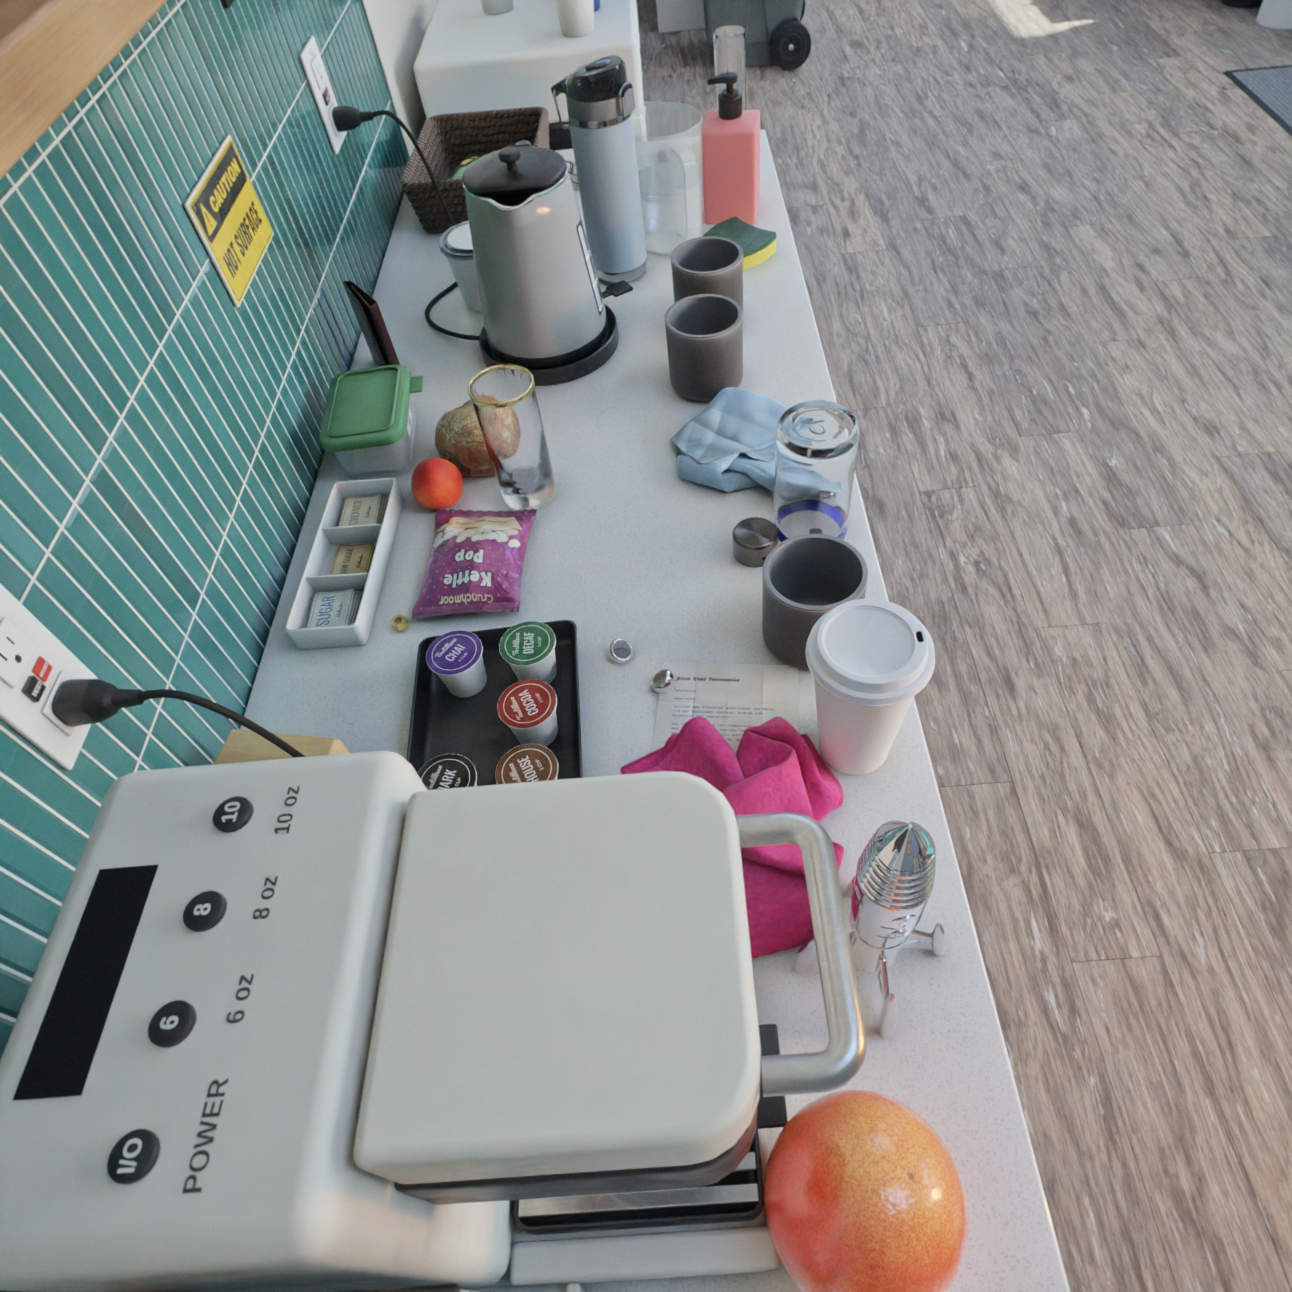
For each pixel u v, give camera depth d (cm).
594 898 34.4
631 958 32.9
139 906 35.5
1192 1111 135.1
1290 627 188.9
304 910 34.9
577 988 32.4
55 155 61.8
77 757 59.2
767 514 91.2
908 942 60.7
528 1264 49.4
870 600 64.2
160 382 72.1
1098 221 296.5
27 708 54.5
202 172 81.5
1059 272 279.3
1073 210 302.1
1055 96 358.6
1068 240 290.6
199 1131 30.2
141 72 73.0
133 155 71.0
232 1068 31.4
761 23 386.4
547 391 107.2
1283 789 166.3
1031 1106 137.1
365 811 37.5
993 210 306.1
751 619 82.8
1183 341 252.8
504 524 89.8
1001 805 168.5
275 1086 31.0
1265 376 240.6
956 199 312.9
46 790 56.2
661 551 89.1
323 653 84.1
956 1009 60.3
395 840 37.4
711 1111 29.5
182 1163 29.7
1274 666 183.2
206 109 83.1
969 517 216.0
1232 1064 138.6
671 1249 49.3
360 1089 31.7
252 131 92.2
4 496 54.7
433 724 77.7
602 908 34.2
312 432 101.1
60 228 61.7
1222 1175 129.8
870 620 63.4
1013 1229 52.5
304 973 33.4
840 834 68.8
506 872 35.4
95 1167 29.8
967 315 268.6
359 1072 31.9
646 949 33.1
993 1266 51.5
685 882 34.6
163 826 37.8
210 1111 30.6
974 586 202.4
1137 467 222.5
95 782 60.7
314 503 97.6
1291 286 265.4
